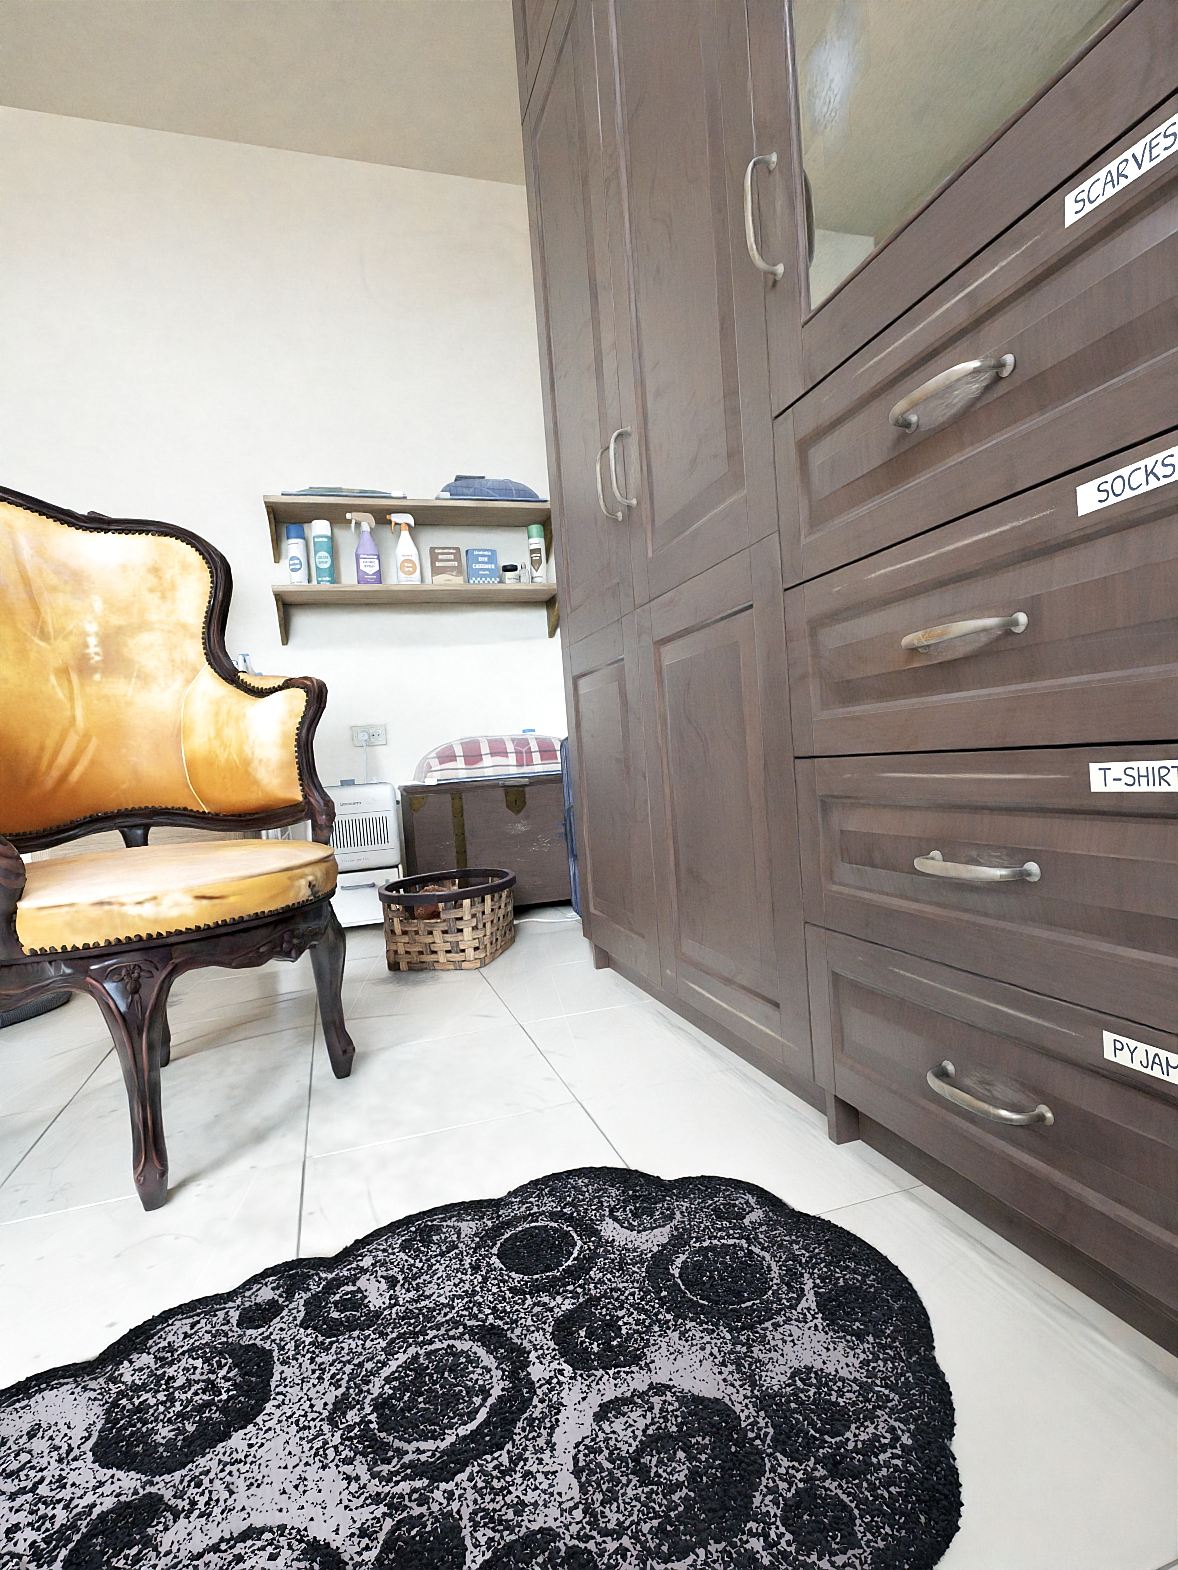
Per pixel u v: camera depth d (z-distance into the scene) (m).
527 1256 0.835
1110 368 0.585
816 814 0.975
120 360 2.738
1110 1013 0.621
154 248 2.764
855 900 0.916
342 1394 0.670
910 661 0.799
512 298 3.144
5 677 1.386
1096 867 0.622
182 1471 0.608
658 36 1.201
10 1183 1.104
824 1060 1.004
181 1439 0.636
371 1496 0.574
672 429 1.267
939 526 0.753
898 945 0.851
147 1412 0.668
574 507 1.766
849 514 0.879
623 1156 1.047
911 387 0.773
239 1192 1.030
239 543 2.861
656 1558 0.515
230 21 2.391
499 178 3.101
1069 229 0.599
